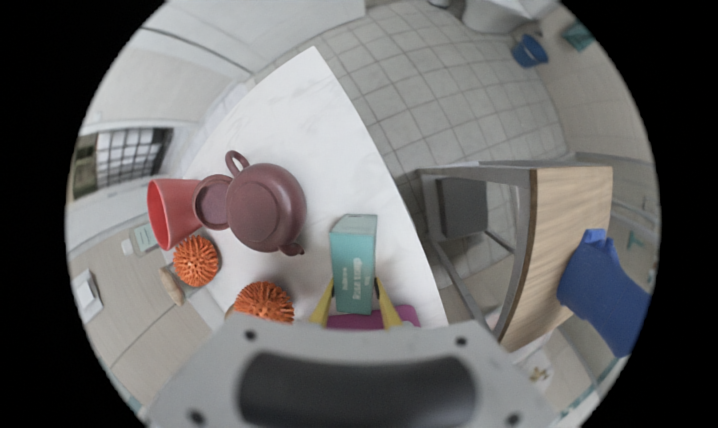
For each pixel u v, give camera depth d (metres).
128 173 0.628
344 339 0.066
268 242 0.157
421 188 0.975
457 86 0.740
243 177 0.140
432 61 0.704
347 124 0.156
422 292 0.205
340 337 0.067
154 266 0.171
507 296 0.219
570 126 0.509
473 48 0.595
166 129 0.881
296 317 0.249
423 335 0.069
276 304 0.184
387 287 0.208
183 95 0.524
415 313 0.198
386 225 0.184
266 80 0.144
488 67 0.632
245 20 0.290
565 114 0.498
